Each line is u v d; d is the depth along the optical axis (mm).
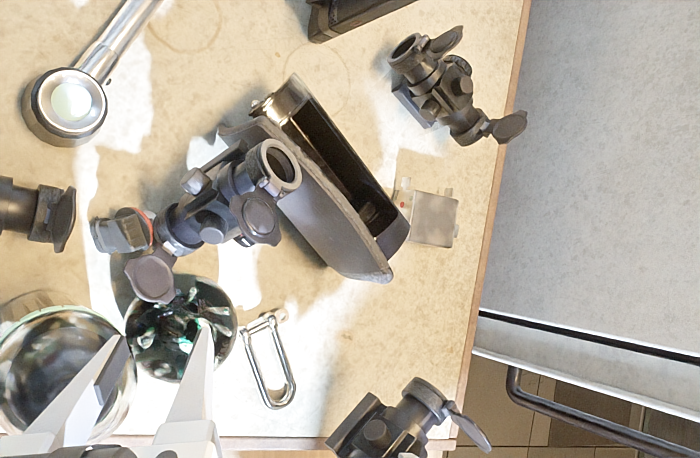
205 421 188
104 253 415
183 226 389
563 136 664
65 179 401
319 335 504
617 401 2145
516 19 606
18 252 389
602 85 634
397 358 547
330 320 509
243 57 461
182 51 437
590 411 2070
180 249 397
